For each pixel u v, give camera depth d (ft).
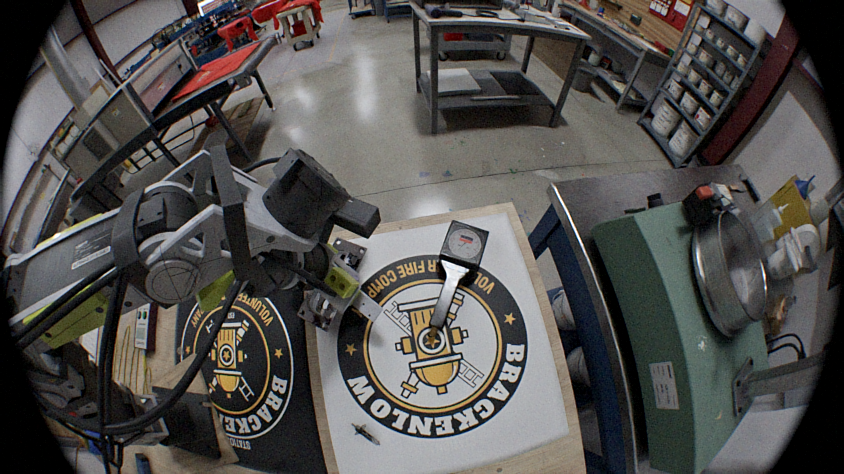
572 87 7.570
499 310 1.203
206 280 0.409
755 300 0.471
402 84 7.432
